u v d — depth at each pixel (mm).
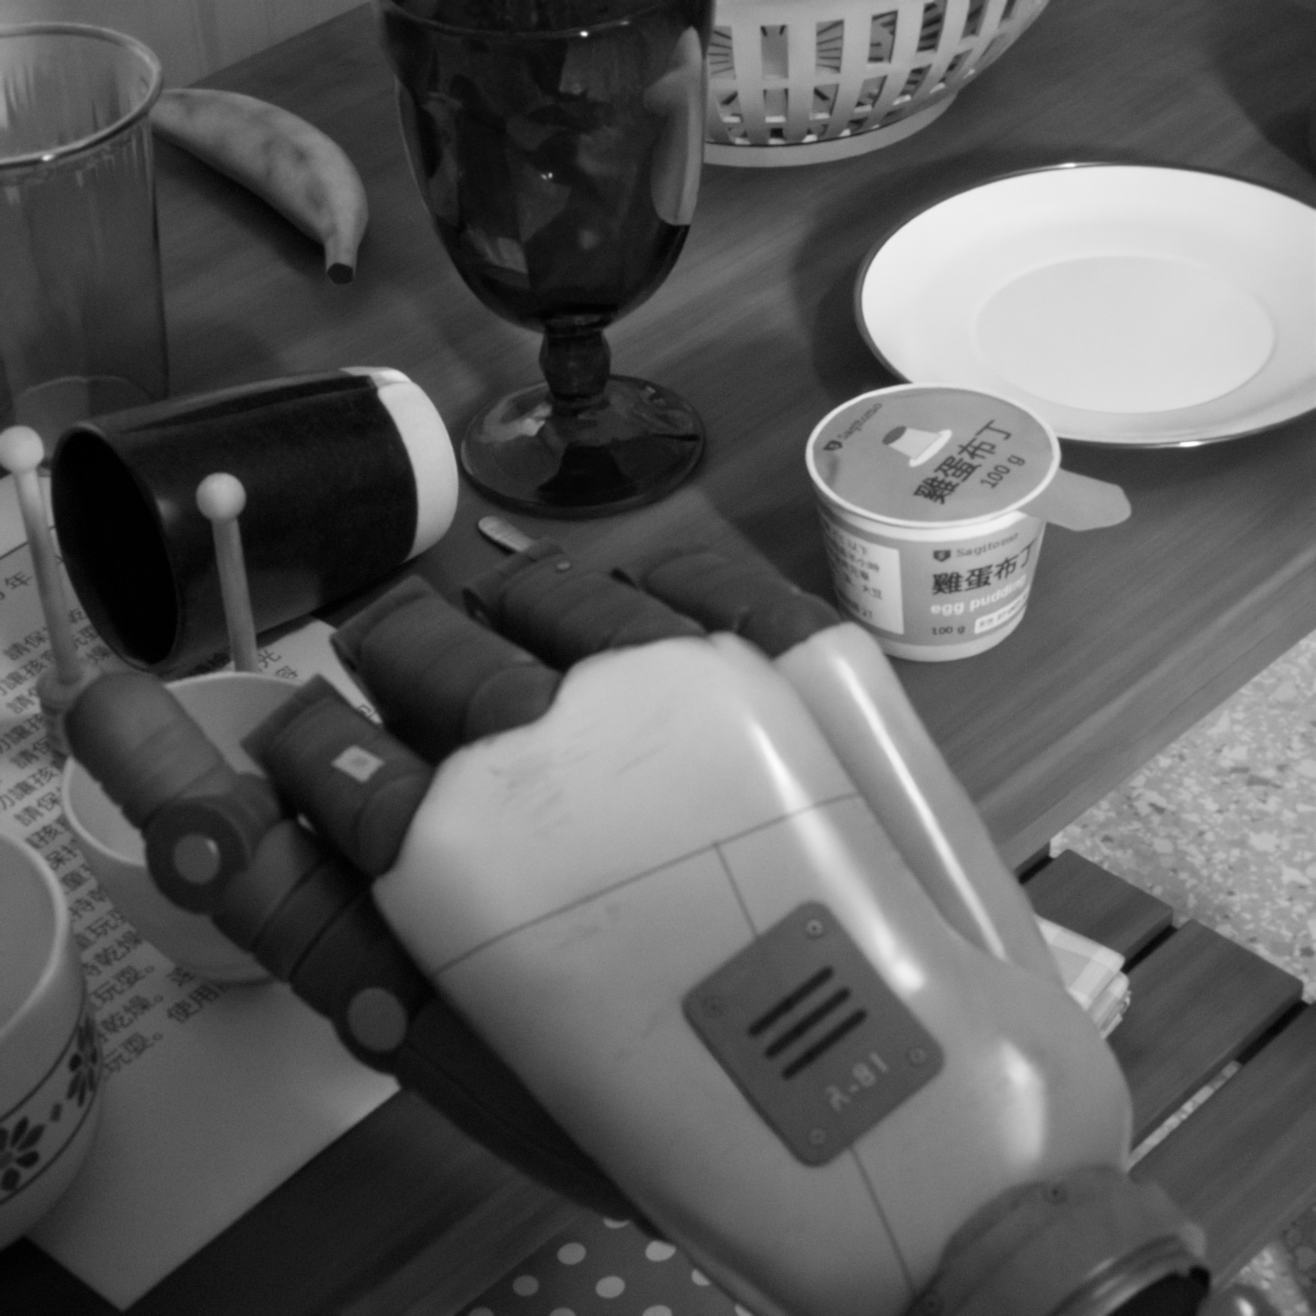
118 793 588
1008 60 1150
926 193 1071
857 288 980
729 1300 1277
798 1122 538
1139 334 977
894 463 836
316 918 578
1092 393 951
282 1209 705
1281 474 921
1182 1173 1325
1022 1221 529
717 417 963
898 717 574
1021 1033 549
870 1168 536
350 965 577
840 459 839
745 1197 537
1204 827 1863
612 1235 1310
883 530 821
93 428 832
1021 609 859
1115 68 1140
